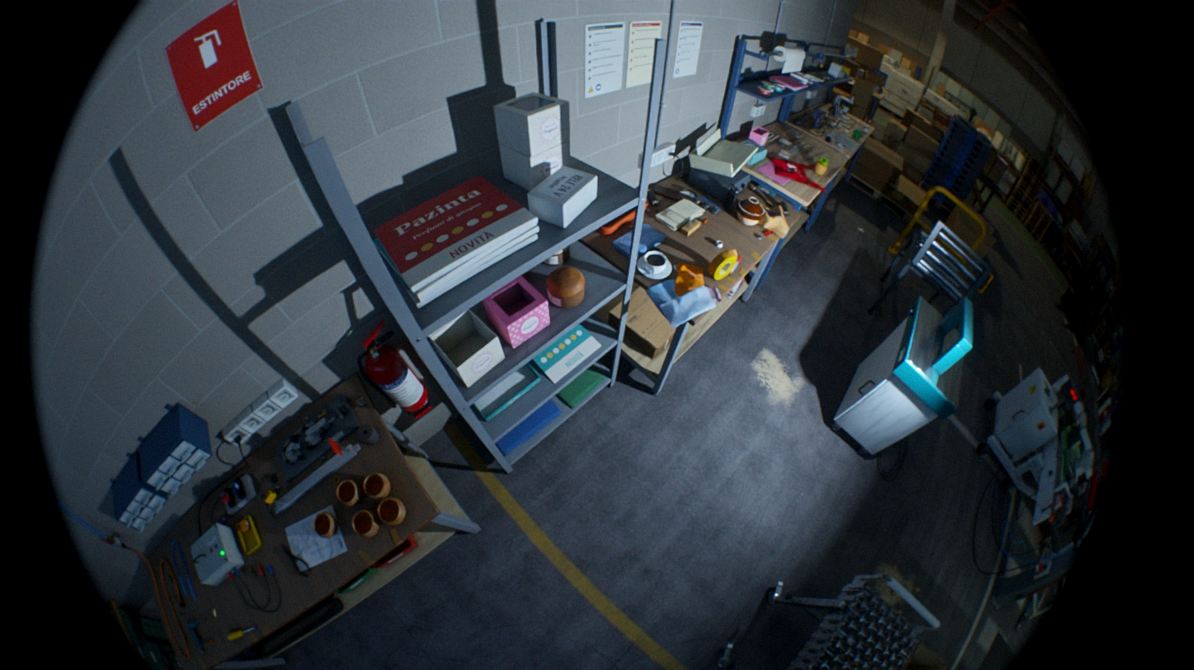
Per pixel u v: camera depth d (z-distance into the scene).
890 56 6.669
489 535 1.644
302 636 1.052
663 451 1.910
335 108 0.666
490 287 0.853
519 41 0.881
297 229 0.788
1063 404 0.933
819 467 1.794
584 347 1.681
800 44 1.954
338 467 1.011
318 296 0.961
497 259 0.888
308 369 1.075
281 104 0.554
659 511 1.718
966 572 1.134
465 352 1.206
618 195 1.063
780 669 1.136
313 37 0.499
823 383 2.122
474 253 0.822
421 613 1.373
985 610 0.840
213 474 0.891
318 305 0.978
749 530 1.625
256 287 0.773
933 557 1.302
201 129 0.424
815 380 2.137
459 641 1.304
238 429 0.888
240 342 0.806
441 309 0.807
